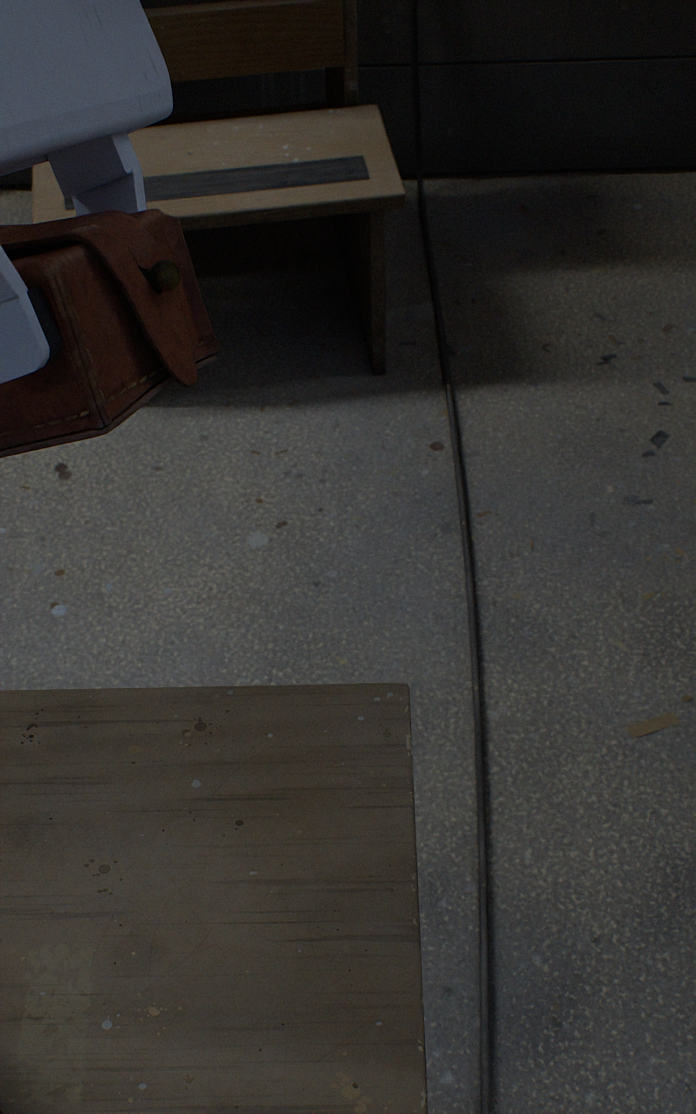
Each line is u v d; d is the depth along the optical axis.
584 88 2.091
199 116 2.012
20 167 0.443
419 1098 0.446
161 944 0.484
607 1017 1.282
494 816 1.426
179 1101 0.447
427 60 2.064
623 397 1.842
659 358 1.892
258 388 1.875
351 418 1.830
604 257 2.045
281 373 1.894
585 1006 1.289
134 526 1.712
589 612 1.601
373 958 0.478
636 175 2.183
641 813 1.423
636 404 1.832
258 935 0.485
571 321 1.949
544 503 1.717
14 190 2.206
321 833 0.511
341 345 1.930
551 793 1.442
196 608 1.622
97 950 0.483
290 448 1.796
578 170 2.197
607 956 1.321
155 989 0.473
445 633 1.586
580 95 2.098
